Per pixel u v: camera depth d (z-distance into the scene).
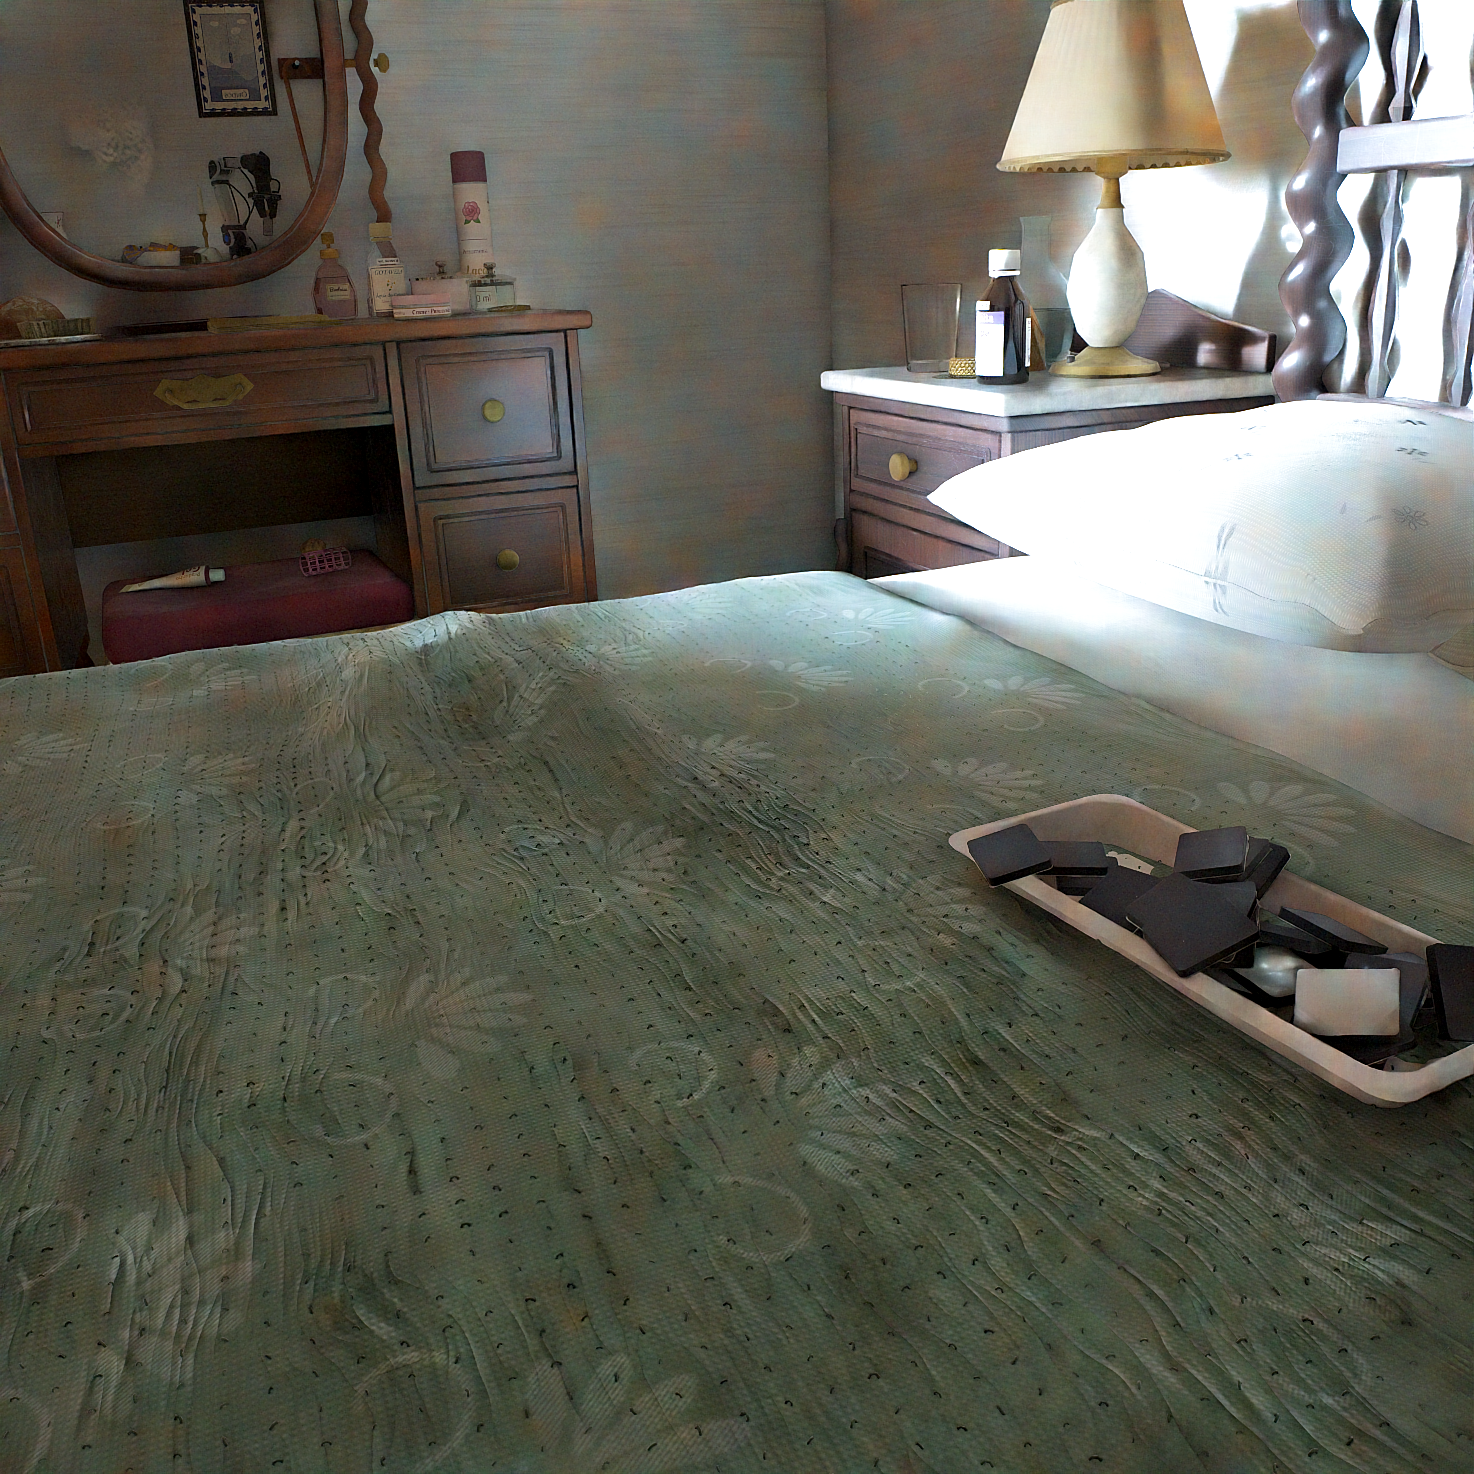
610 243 2.200
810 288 2.352
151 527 2.041
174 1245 0.346
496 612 1.872
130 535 2.033
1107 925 0.460
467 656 0.853
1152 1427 0.276
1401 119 1.133
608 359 2.259
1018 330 1.318
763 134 2.237
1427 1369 0.288
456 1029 0.438
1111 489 0.931
